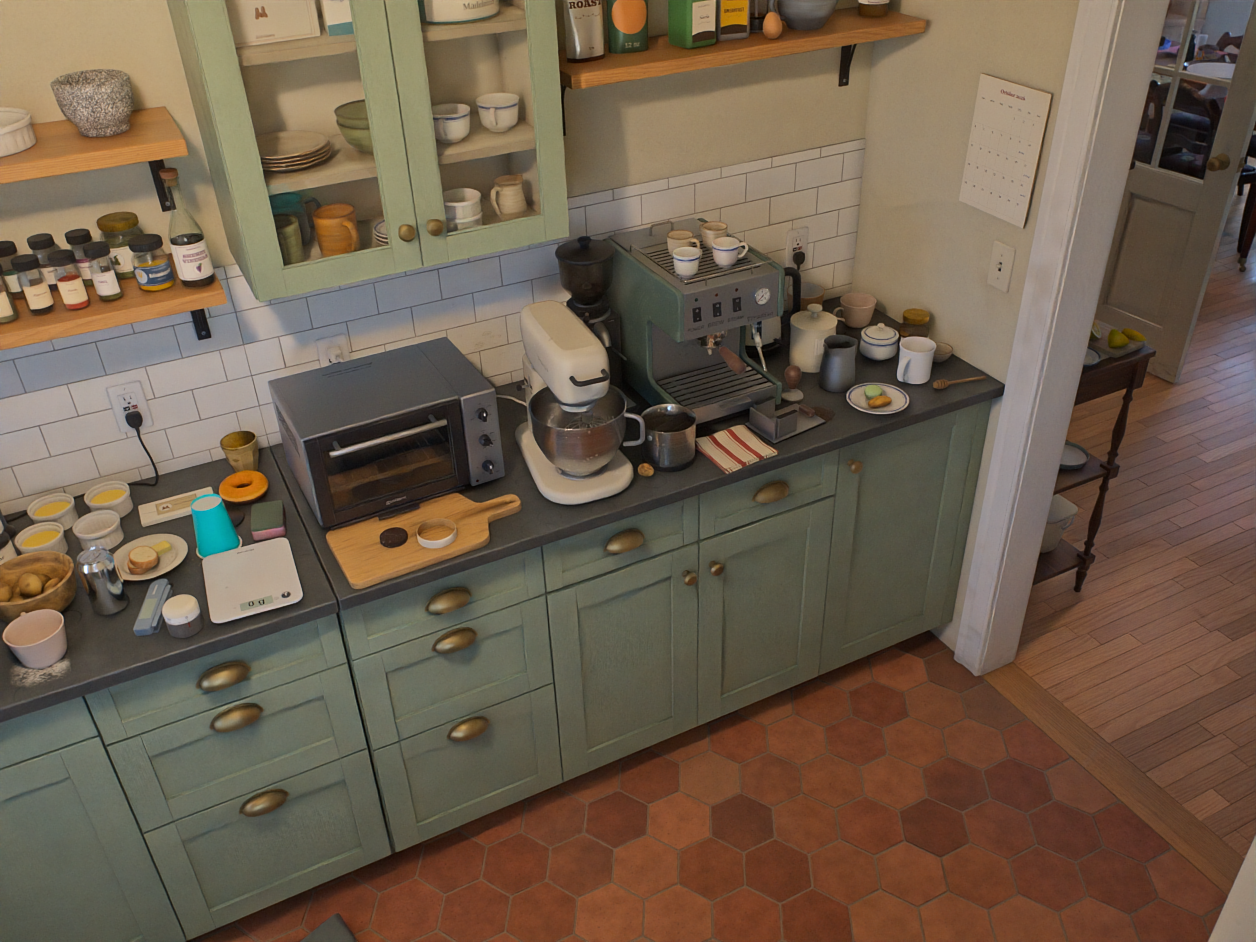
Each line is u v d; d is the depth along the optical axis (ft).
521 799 8.786
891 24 8.325
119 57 6.703
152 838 7.234
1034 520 9.416
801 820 8.958
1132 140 7.643
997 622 9.954
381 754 7.824
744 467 7.968
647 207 8.921
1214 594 11.160
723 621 8.909
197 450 8.147
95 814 6.928
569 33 7.498
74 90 6.158
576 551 7.772
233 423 8.174
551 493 7.576
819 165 9.521
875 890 8.400
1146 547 11.833
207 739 7.078
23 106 6.598
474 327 8.721
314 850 8.021
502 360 8.994
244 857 7.733
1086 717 9.812
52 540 7.197
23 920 7.108
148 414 7.823
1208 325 16.194
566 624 8.048
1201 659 10.388
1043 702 9.977
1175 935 8.027
